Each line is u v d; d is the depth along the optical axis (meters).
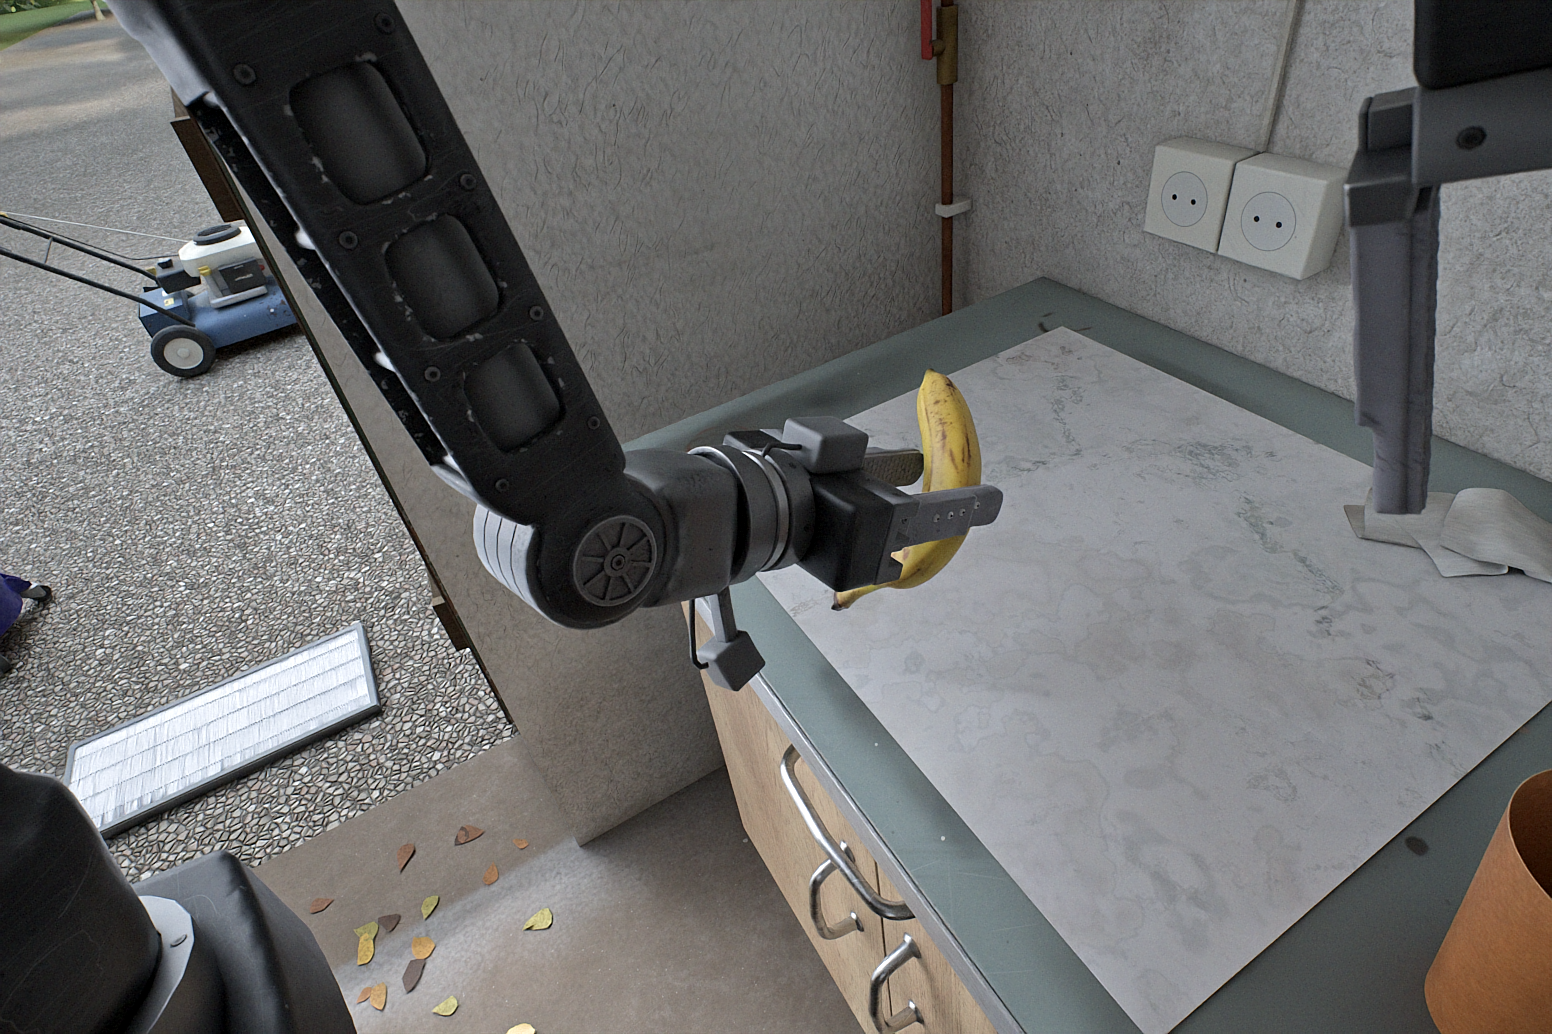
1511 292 0.611
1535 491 0.627
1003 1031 0.405
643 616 1.236
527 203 0.867
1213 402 0.766
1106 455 0.723
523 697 1.195
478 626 1.095
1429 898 0.412
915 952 0.635
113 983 0.273
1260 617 0.562
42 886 0.265
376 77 0.253
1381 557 0.591
